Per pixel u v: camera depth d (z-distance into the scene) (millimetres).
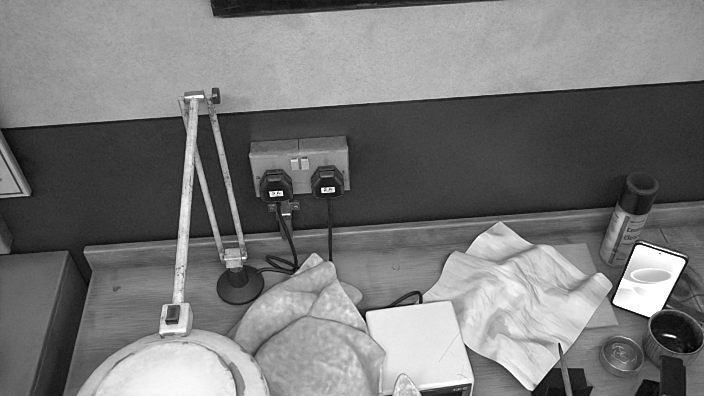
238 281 1134
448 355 960
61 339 1124
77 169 1055
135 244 1173
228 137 1031
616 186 1171
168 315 678
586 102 1033
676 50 976
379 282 1165
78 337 1107
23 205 1102
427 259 1196
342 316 1024
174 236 1181
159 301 1151
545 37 945
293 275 1143
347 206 1158
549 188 1162
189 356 654
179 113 993
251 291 1145
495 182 1142
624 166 1137
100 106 974
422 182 1130
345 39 924
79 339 1104
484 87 999
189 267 1199
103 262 1185
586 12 921
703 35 961
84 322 1126
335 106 1004
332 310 1033
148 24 887
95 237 1168
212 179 1091
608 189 1175
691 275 1156
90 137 1012
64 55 910
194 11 878
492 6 904
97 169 1058
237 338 1019
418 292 1126
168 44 910
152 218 1145
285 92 980
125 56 918
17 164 1012
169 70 939
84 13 869
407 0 864
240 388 635
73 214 1125
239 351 674
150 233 1171
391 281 1165
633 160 1129
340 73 963
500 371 1043
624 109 1048
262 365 961
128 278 1186
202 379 637
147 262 1194
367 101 1002
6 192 1037
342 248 1205
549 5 909
